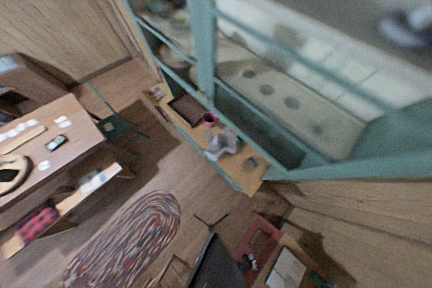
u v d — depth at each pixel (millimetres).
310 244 1073
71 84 2294
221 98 748
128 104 2243
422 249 611
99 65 2403
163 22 622
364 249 777
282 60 496
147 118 2143
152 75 2545
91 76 2422
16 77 1593
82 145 1147
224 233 1537
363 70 356
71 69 2170
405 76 184
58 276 1328
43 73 1849
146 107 2233
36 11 1596
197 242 1490
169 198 1661
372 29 212
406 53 188
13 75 1568
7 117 1864
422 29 211
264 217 1622
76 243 1442
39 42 1764
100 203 1611
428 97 307
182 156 1902
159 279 1056
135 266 1379
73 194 1247
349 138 399
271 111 432
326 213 1135
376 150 312
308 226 1222
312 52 411
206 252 755
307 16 221
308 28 225
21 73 1600
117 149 1461
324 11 231
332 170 355
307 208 1368
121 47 2458
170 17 561
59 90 1957
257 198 1709
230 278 550
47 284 1301
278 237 930
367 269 705
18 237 1070
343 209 910
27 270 1337
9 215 1523
